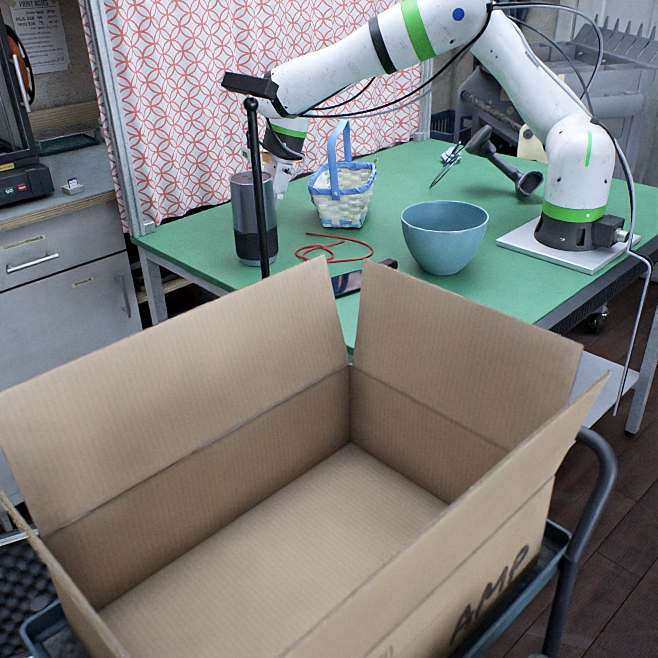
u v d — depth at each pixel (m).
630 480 2.025
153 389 0.771
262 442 0.900
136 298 1.906
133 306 1.908
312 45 1.894
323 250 1.562
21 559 1.387
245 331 0.846
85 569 0.761
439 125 3.545
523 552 0.790
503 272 1.439
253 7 1.710
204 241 1.626
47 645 0.769
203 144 1.754
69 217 1.681
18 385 0.670
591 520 0.805
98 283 1.804
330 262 1.501
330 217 1.647
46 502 0.703
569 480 2.032
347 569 0.843
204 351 0.809
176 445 0.798
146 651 0.754
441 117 3.408
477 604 0.741
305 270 0.900
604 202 1.456
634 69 2.224
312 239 1.619
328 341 0.941
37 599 0.784
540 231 1.527
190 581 0.833
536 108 1.538
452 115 3.436
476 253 1.525
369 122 2.163
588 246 1.482
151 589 0.825
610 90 2.230
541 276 1.418
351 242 1.597
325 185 1.745
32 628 0.769
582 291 1.363
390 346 0.908
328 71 1.417
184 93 1.677
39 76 2.074
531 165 2.062
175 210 1.765
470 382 0.822
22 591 1.414
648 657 1.540
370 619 0.517
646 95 2.256
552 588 1.705
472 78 2.779
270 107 1.475
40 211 1.603
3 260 1.605
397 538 0.883
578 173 1.408
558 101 1.524
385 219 1.716
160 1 1.547
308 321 0.914
